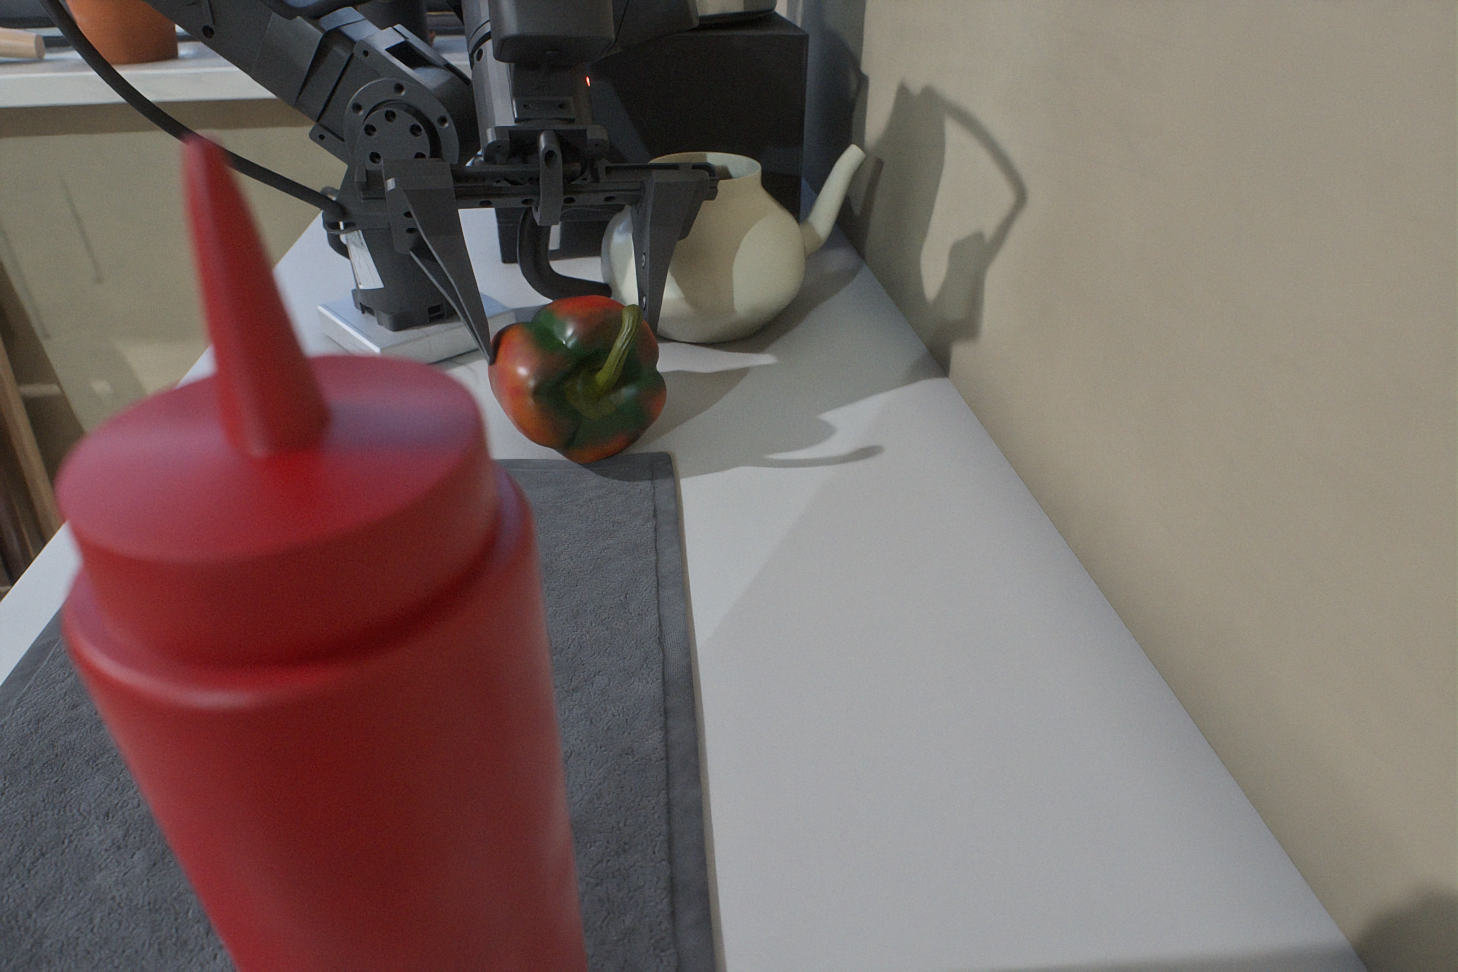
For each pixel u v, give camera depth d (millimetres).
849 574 369
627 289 526
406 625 100
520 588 111
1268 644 266
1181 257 297
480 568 108
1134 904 249
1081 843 265
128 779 278
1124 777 285
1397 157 211
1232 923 244
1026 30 395
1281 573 259
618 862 257
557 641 332
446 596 103
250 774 97
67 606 102
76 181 1052
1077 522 378
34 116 1009
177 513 91
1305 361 245
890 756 292
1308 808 253
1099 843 265
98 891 247
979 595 359
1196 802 277
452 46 975
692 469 435
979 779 284
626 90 612
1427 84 201
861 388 506
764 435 462
